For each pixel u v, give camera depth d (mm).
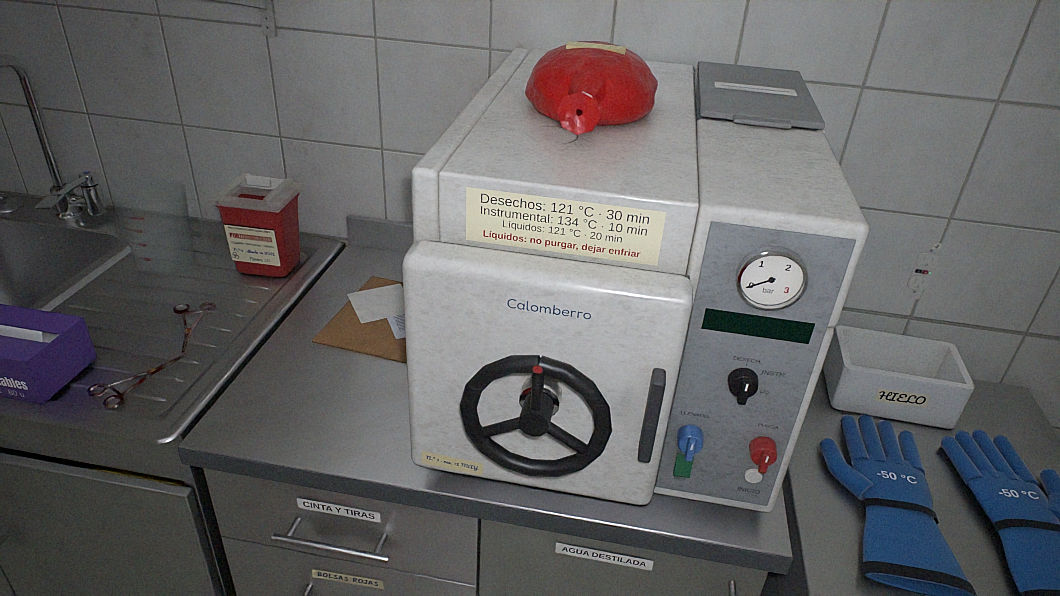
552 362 694
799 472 1097
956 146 1158
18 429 1048
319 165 1382
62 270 1506
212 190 1456
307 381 1090
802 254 699
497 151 781
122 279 1310
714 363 784
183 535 1077
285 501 1021
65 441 1043
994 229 1216
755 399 799
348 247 1440
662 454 865
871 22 1086
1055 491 1060
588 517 901
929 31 1079
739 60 1148
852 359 1300
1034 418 1236
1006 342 1321
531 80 898
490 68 1227
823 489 1071
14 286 1550
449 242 767
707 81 1023
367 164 1363
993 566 970
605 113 838
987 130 1138
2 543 1155
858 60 1117
